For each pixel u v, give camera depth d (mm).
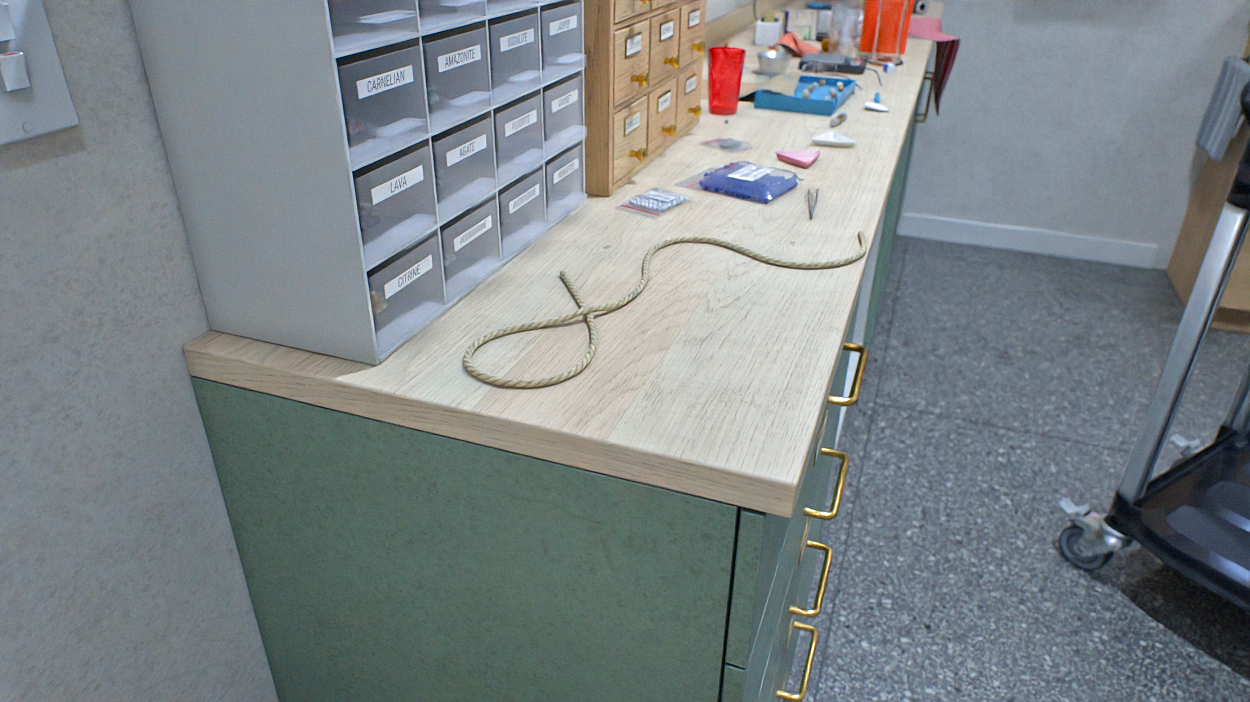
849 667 1542
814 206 1019
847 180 1142
